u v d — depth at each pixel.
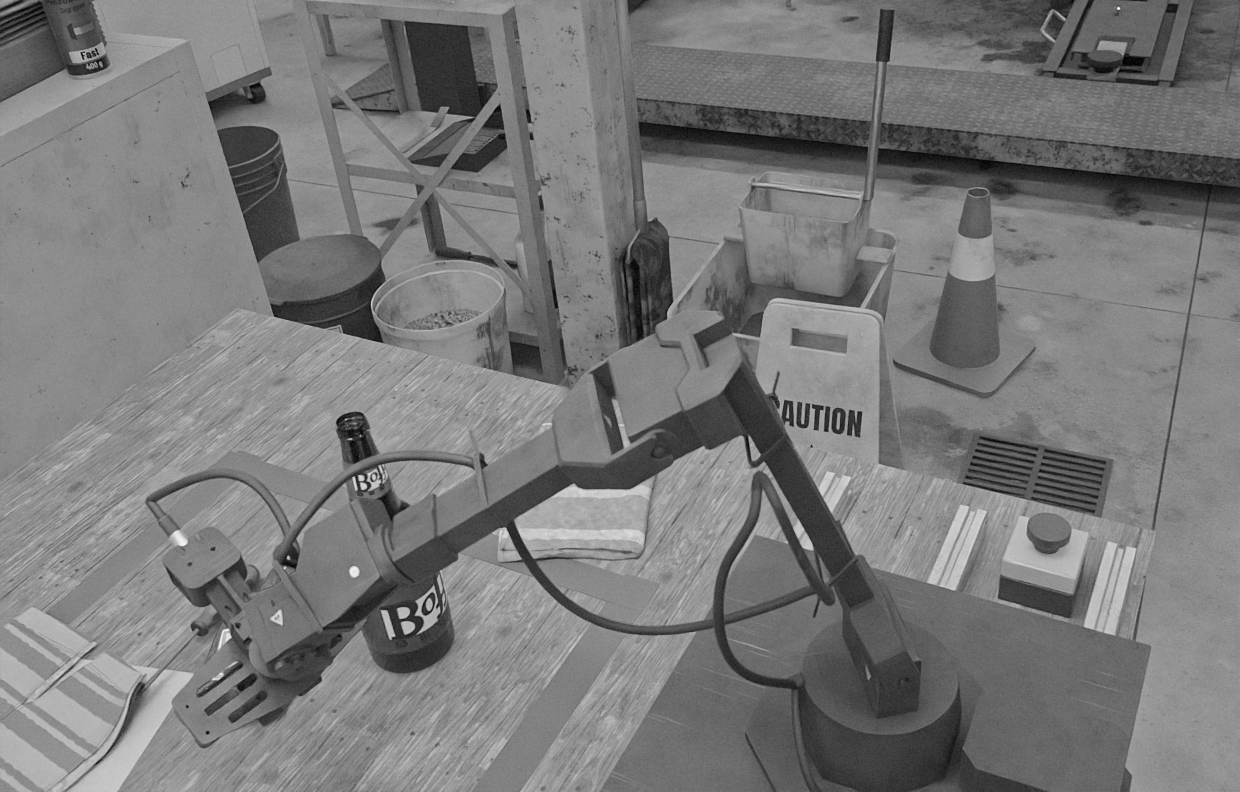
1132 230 3.404
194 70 2.001
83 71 1.853
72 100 1.796
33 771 1.085
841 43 4.782
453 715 1.108
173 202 2.011
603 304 2.687
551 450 0.776
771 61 4.218
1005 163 3.809
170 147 1.984
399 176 2.855
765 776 0.983
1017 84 3.874
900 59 4.593
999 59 4.510
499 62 2.544
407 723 1.105
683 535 1.279
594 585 1.229
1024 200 3.601
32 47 1.846
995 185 3.694
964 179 3.744
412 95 3.120
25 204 1.755
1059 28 4.715
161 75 1.940
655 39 4.999
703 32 5.019
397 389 1.548
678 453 0.742
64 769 1.084
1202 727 2.039
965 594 1.128
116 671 1.176
